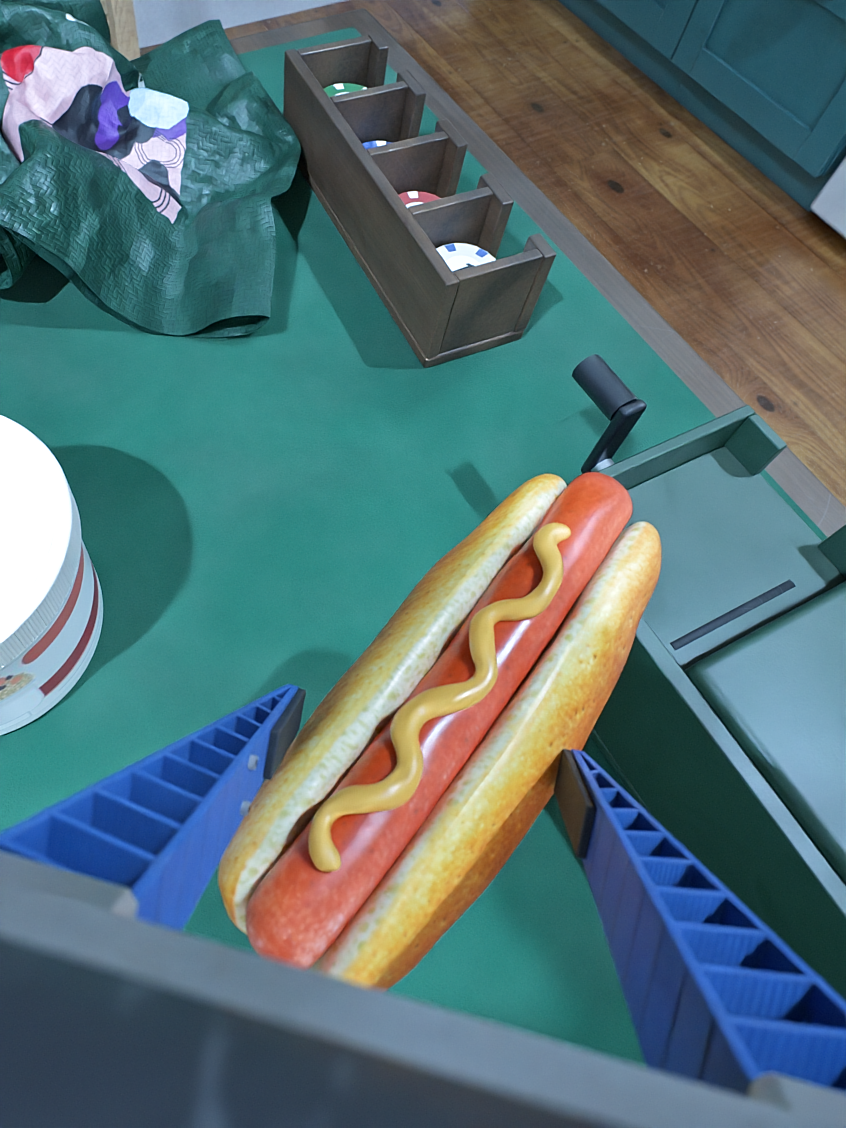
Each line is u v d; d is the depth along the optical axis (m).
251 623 0.328
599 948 0.272
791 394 1.374
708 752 0.244
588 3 1.925
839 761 0.233
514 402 0.393
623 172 1.667
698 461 0.322
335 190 0.434
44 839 0.105
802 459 1.303
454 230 0.395
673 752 0.261
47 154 0.368
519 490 0.218
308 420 0.383
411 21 1.934
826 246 1.572
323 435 0.378
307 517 0.355
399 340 0.411
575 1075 0.058
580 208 1.603
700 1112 0.056
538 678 0.182
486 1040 0.060
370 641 0.326
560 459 0.376
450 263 0.392
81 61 0.417
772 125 1.554
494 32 1.923
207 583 0.337
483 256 0.395
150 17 1.790
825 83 1.443
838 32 1.391
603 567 0.200
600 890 0.137
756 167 1.689
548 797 0.185
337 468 0.369
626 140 1.724
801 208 1.629
